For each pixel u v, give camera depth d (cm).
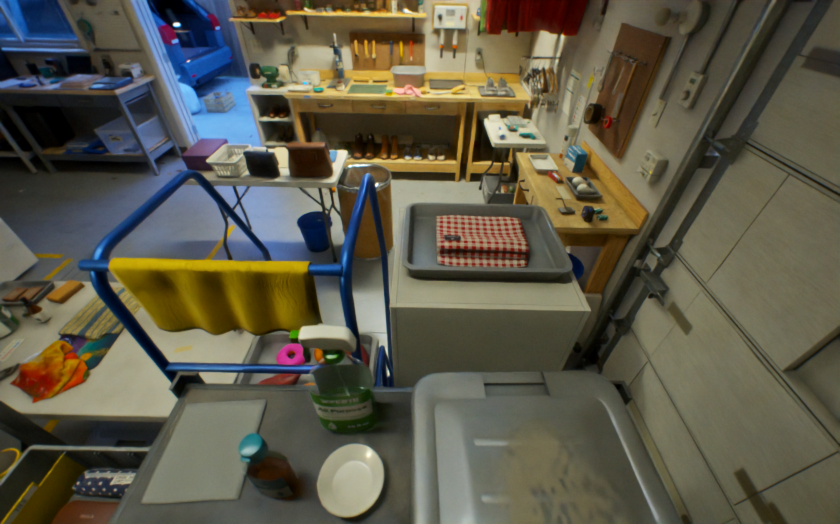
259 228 319.3
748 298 109.3
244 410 68.9
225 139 259.0
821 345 91.0
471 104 383.9
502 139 294.7
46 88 332.7
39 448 92.9
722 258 119.1
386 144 387.0
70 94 337.7
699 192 135.9
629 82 171.9
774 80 102.6
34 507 86.1
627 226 171.6
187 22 629.1
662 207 138.9
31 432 107.0
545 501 50.3
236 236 309.6
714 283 121.9
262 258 287.3
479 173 410.4
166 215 333.0
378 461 60.6
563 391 63.3
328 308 247.2
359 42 353.8
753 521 106.5
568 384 64.4
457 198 365.9
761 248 105.5
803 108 94.7
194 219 328.6
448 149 407.4
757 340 106.2
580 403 61.9
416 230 110.4
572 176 211.4
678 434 138.1
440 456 54.8
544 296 89.9
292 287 64.7
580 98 239.9
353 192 247.6
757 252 106.7
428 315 88.2
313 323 71.6
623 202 183.1
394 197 365.3
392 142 386.1
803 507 93.0
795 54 97.0
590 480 52.5
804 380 96.7
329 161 235.2
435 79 374.3
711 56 130.5
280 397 71.6
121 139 366.1
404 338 94.5
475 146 411.9
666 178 154.3
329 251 295.7
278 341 133.0
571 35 240.2
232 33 670.6
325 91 340.5
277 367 84.2
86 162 415.6
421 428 57.8
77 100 341.2
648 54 164.5
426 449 55.4
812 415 91.1
